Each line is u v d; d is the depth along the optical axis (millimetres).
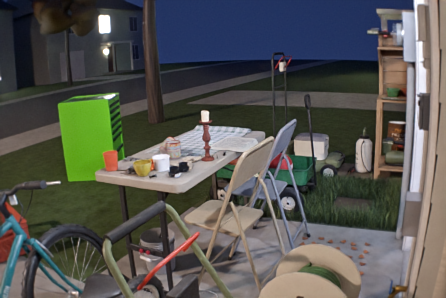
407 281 1522
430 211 1086
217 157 2304
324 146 4076
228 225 2125
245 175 2024
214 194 3216
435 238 1085
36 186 1245
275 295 1513
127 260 2598
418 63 2162
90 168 4318
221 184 3172
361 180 3596
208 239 2887
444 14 920
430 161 1047
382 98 3616
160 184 1931
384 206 3109
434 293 1122
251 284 2281
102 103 4148
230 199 3370
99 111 4167
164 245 2081
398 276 2193
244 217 2222
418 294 1148
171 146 2290
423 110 1200
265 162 2259
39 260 1480
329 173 3917
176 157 2317
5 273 1314
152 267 2414
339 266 1626
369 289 2108
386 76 3953
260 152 2080
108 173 2106
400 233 2635
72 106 4124
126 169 2141
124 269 2480
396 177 3937
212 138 2788
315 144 4082
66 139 4209
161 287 1690
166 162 2102
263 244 2770
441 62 961
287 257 1725
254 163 2072
